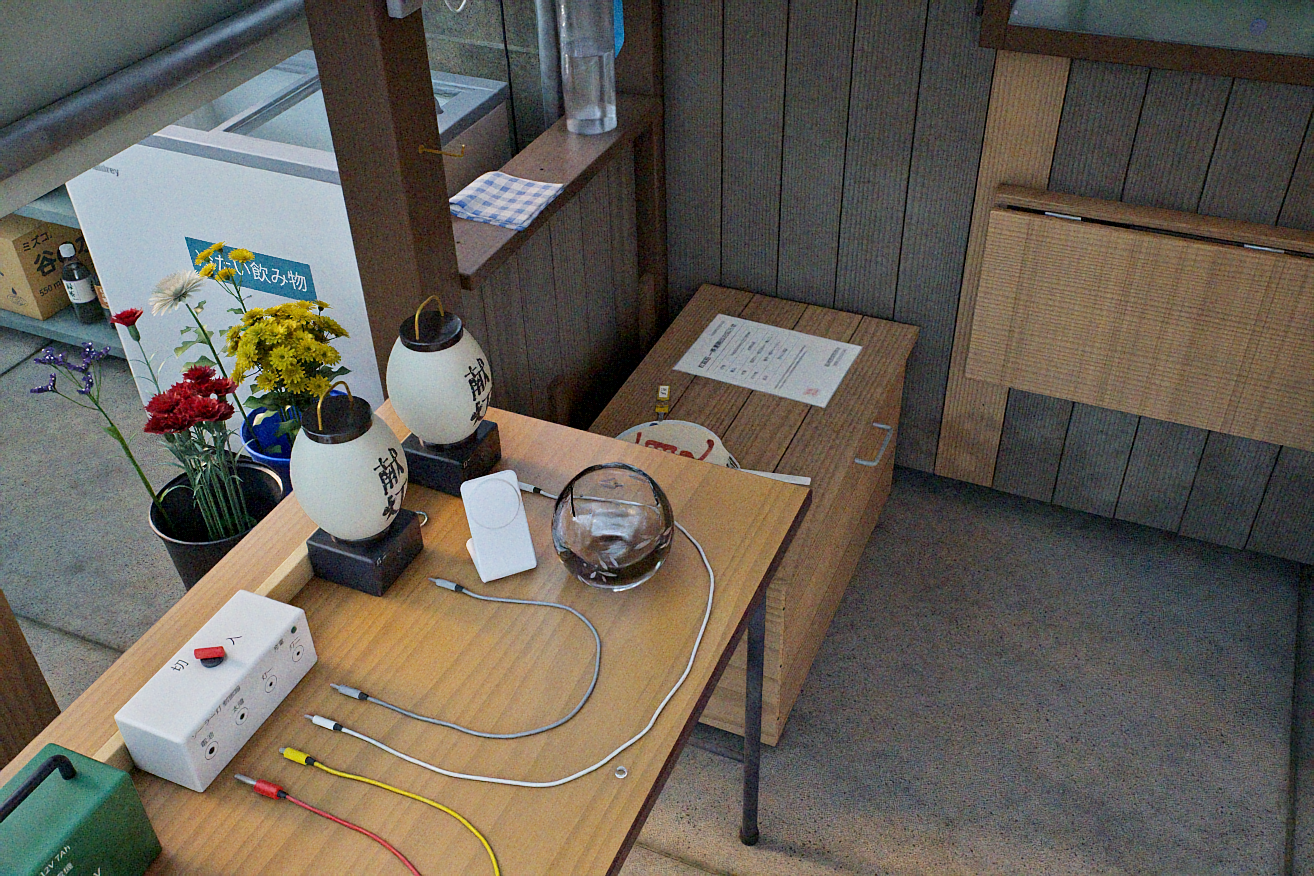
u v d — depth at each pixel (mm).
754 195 2444
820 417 2206
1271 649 2383
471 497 1500
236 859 1238
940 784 2153
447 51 2710
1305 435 2200
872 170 2312
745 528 1605
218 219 2428
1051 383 2342
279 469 2323
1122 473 2472
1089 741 2220
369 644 1460
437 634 1470
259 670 1338
